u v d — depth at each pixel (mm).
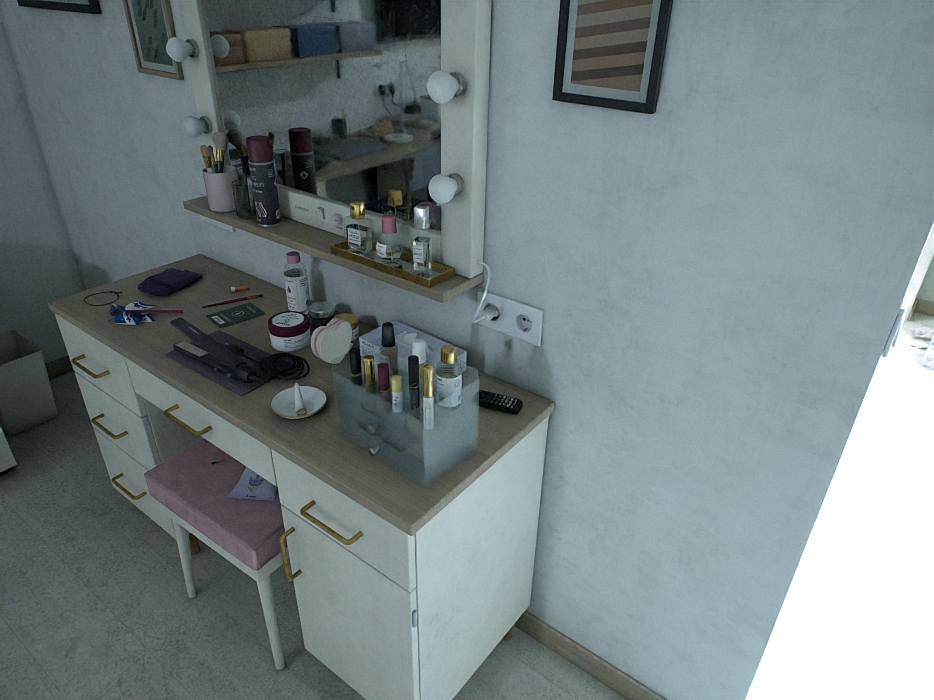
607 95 1043
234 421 1313
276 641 1603
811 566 1975
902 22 791
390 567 1164
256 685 1615
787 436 1091
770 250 990
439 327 1510
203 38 1560
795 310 1002
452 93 1123
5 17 2240
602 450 1353
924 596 1886
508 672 1658
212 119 1659
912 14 782
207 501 1522
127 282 1852
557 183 1170
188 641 1717
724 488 1207
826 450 1059
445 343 1483
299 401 1315
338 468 1181
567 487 1459
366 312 1655
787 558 1183
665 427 1234
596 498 1417
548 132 1141
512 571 1524
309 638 1537
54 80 2201
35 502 2147
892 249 891
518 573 1560
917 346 3153
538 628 1713
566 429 1392
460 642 1410
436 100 1134
